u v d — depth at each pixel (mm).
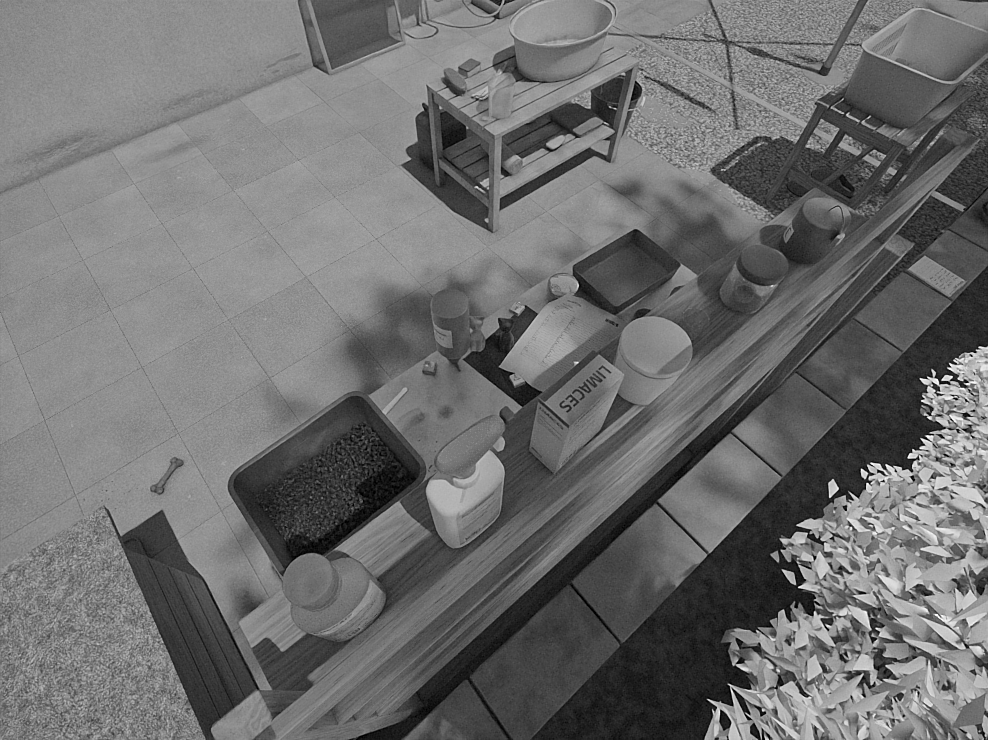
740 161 2979
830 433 2093
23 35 2536
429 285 2515
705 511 1439
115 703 1107
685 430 916
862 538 1350
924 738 753
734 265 953
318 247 2652
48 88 2727
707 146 3052
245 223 2746
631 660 1684
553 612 1309
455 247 2645
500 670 1244
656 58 3550
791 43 3637
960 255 1926
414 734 1180
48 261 2615
